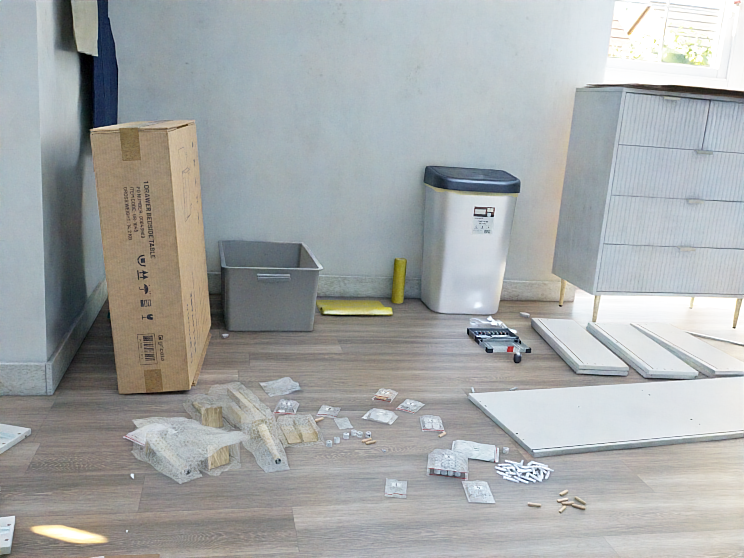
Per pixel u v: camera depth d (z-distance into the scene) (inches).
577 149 128.27
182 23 116.41
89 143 103.52
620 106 115.11
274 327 109.20
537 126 132.17
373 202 129.54
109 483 64.43
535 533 61.86
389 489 67.06
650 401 91.74
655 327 122.63
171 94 118.62
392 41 123.53
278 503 63.36
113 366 91.14
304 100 122.99
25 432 71.32
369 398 87.45
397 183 129.57
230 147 122.44
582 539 61.52
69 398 81.00
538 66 129.56
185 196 87.55
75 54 92.10
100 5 98.31
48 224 80.04
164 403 81.62
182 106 119.39
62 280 88.02
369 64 123.69
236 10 117.53
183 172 86.83
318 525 60.56
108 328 105.11
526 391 91.83
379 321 118.77
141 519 59.46
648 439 80.79
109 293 80.23
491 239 123.46
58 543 55.55
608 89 118.64
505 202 122.14
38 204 76.88
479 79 128.02
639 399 92.12
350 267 131.56
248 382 89.43
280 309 108.61
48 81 78.27
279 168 124.87
